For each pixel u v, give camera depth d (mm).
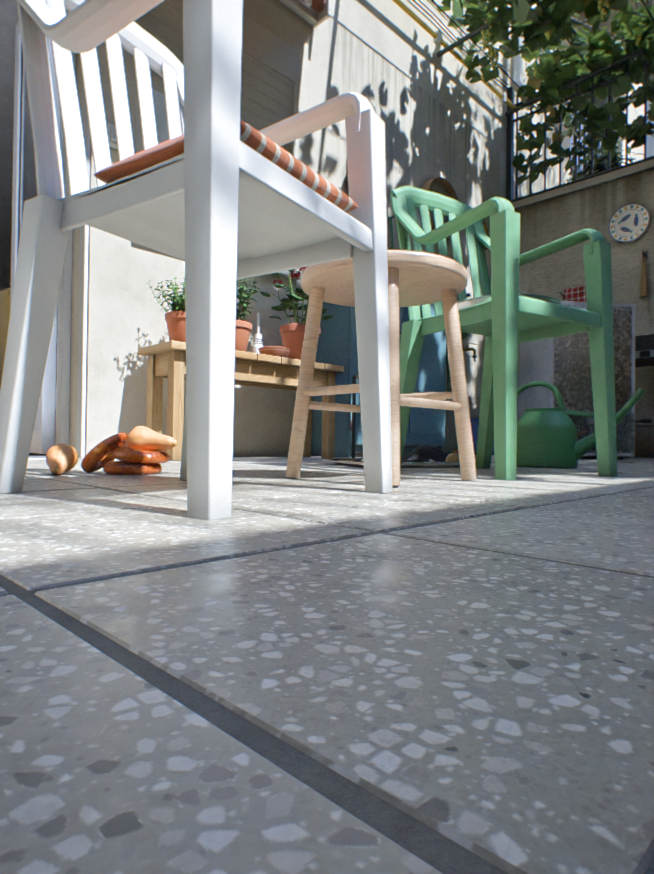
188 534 486
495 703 179
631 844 117
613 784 137
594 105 4050
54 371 2365
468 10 3504
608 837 118
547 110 4221
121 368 2256
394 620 260
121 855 111
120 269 2253
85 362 2167
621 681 197
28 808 125
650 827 122
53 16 802
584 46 3639
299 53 2938
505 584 330
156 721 164
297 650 222
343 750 150
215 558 394
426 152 3752
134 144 2294
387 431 912
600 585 330
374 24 3369
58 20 803
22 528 506
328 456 2656
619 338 3065
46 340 824
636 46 3870
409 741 155
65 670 199
